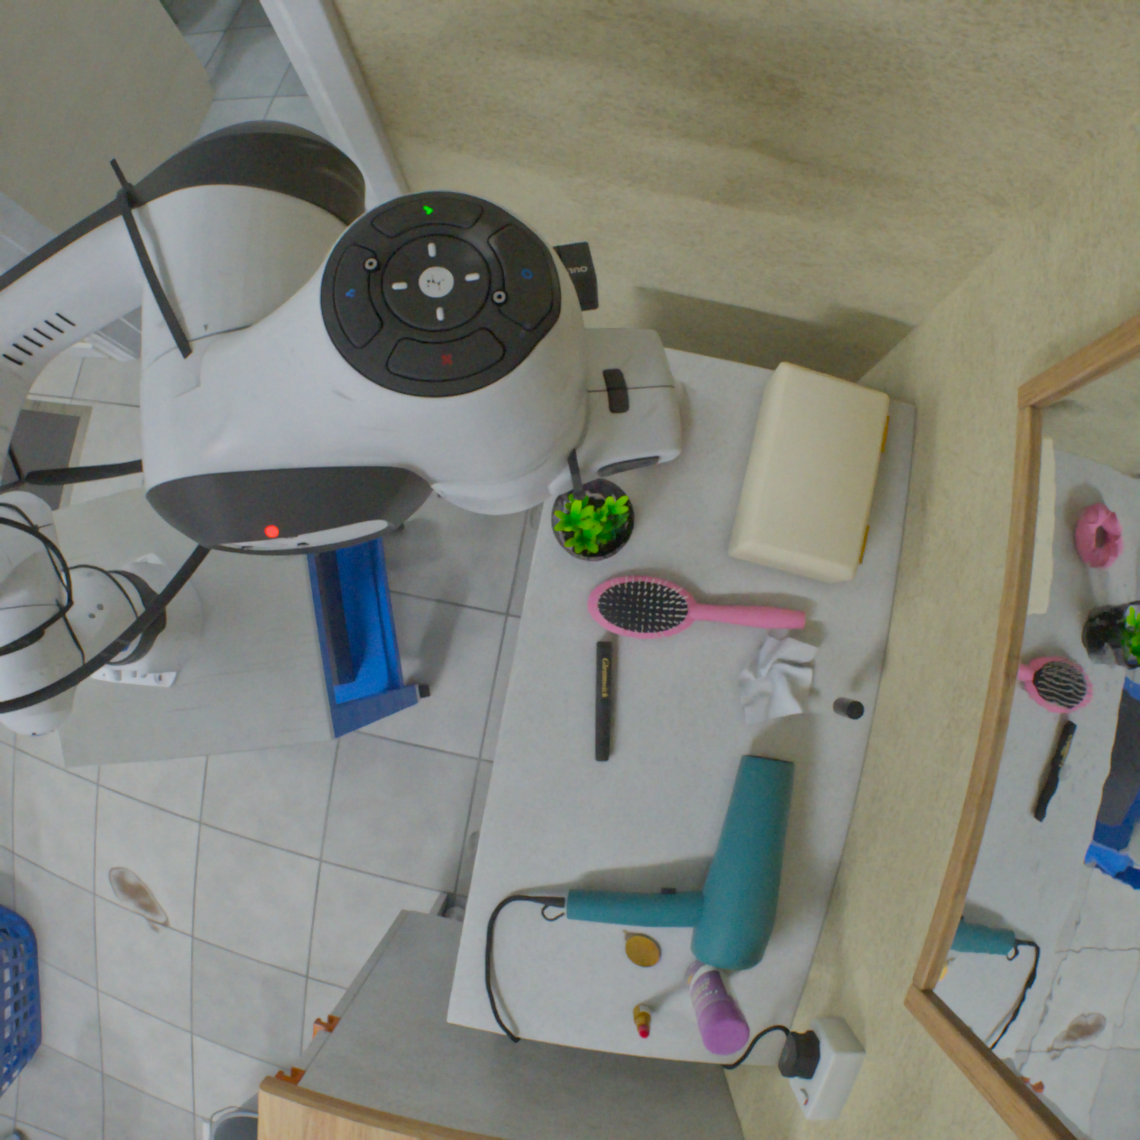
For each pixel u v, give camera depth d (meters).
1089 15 0.339
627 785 0.845
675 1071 1.002
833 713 0.844
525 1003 0.829
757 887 0.757
